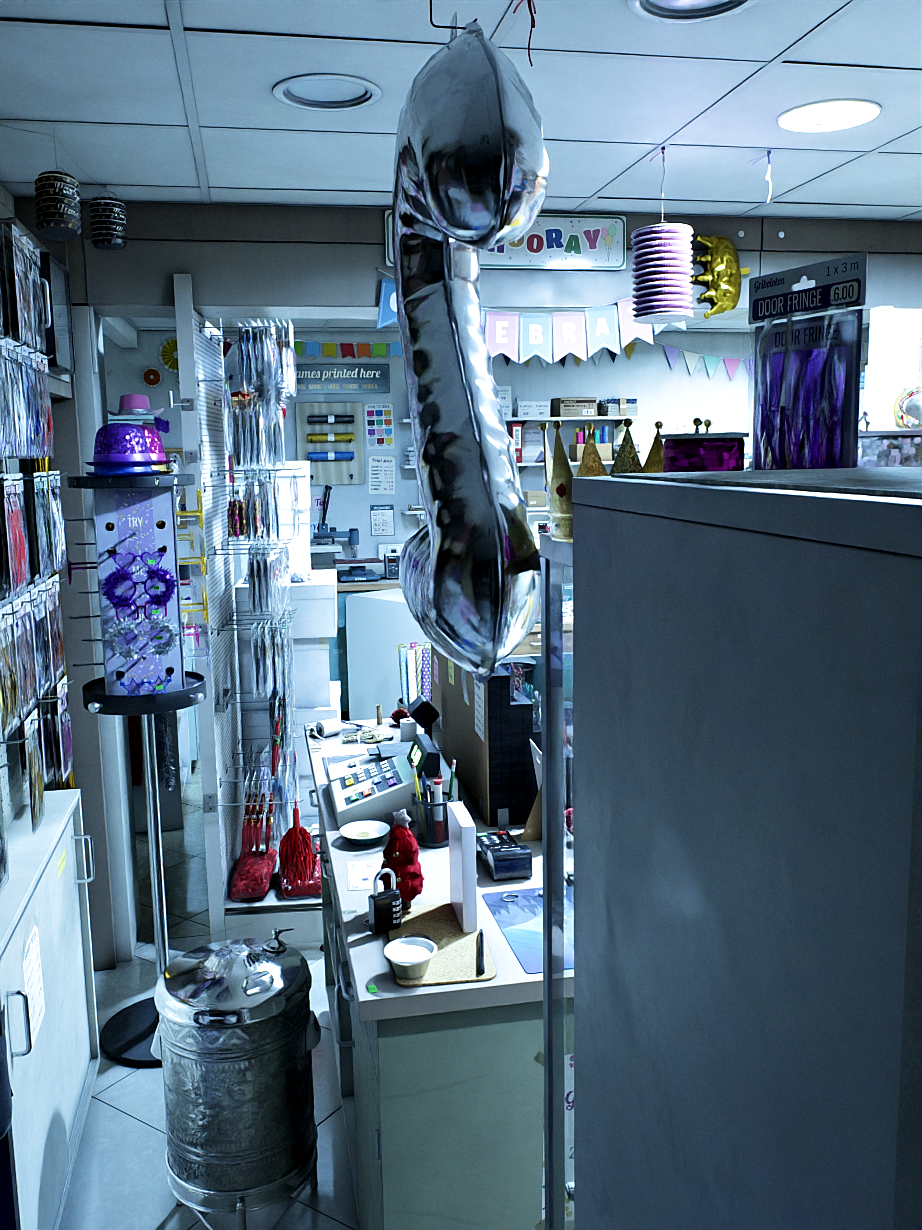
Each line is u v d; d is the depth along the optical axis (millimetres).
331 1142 2662
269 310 3502
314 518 7104
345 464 7076
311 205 3375
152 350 6757
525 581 972
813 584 429
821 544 422
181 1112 2212
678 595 568
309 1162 2318
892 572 376
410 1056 1657
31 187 3097
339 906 1936
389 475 7158
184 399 3369
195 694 2979
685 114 2526
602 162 2938
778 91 2372
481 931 1787
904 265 3803
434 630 1033
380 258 3451
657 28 2000
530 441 7310
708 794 541
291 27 1971
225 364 4301
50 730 2569
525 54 2131
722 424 7561
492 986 1634
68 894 2647
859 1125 414
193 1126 2199
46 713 2545
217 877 3610
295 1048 2249
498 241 933
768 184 3227
